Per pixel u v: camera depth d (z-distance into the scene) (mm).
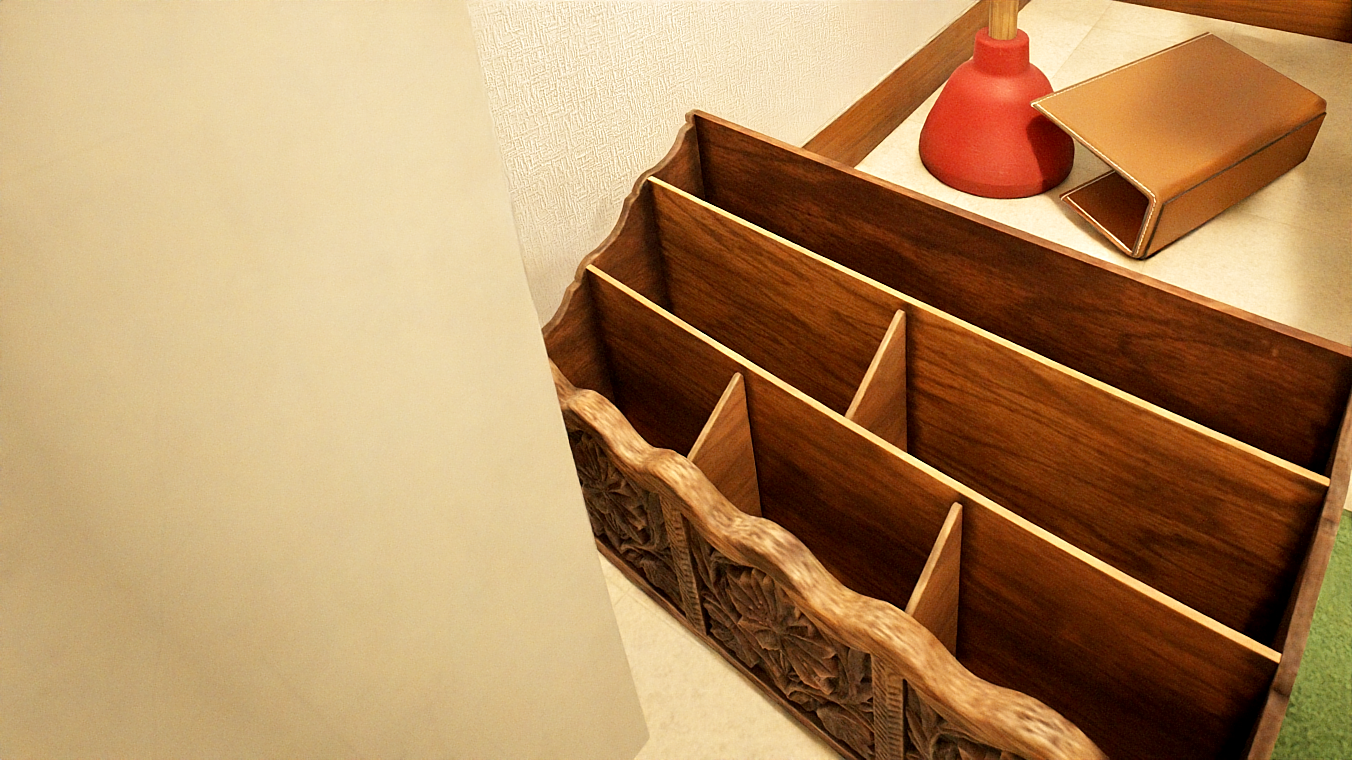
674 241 414
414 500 165
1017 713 219
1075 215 633
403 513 163
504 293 178
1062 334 323
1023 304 331
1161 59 698
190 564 126
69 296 107
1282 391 270
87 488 111
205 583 128
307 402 141
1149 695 242
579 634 221
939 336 314
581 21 420
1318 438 267
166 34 114
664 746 302
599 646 230
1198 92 656
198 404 125
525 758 208
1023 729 215
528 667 204
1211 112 632
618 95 453
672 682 326
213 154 122
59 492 107
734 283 392
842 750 290
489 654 191
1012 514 258
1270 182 664
